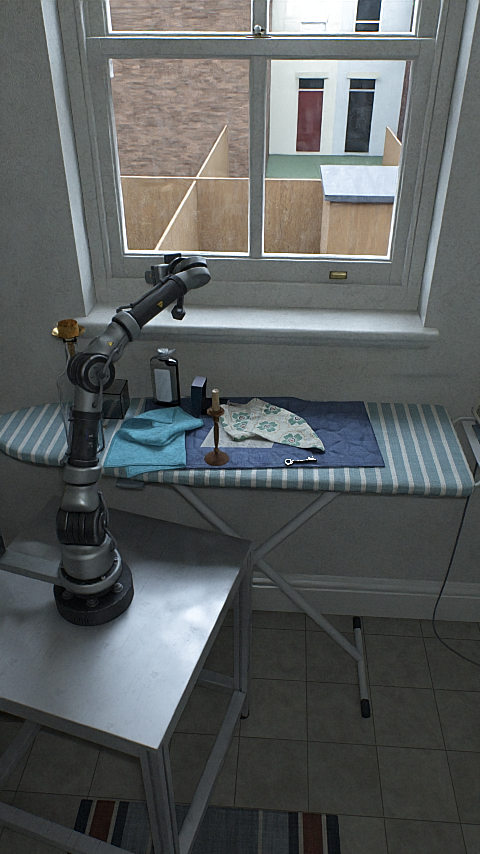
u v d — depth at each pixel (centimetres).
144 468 150.2
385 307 178.1
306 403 175.3
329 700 200.1
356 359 175.3
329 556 216.1
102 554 132.0
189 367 180.2
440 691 202.8
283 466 151.2
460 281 161.5
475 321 167.0
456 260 158.6
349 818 171.1
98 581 133.7
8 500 212.2
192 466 151.2
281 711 197.0
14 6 135.7
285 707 198.1
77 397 124.7
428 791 177.0
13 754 171.0
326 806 173.7
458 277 160.9
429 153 155.9
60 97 148.4
